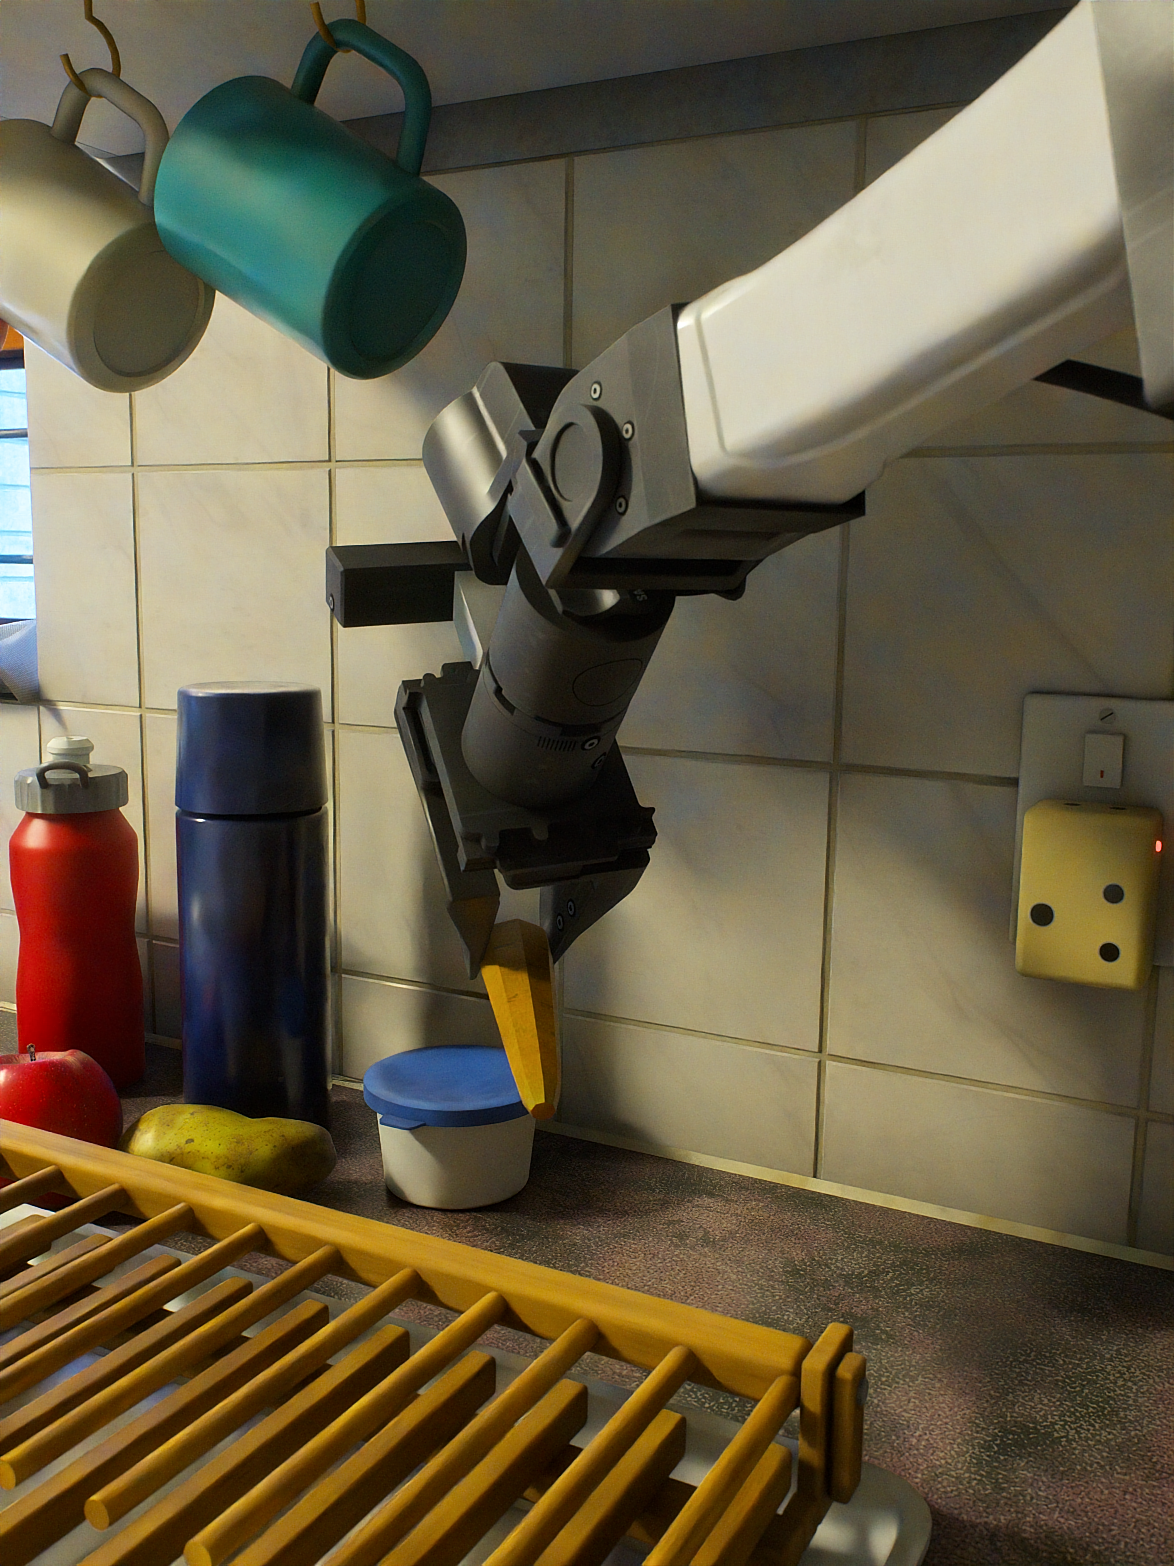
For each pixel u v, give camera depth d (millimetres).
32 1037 838
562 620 481
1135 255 268
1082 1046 667
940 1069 701
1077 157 299
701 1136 767
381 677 825
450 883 561
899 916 700
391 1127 706
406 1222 692
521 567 490
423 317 574
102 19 642
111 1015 843
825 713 704
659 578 479
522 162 743
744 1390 438
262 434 842
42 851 817
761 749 722
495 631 516
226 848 734
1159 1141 657
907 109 651
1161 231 263
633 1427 407
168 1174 553
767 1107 746
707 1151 766
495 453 516
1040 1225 688
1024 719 652
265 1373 428
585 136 724
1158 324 265
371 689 829
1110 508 631
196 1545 354
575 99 723
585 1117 799
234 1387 460
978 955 685
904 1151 715
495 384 516
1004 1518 483
